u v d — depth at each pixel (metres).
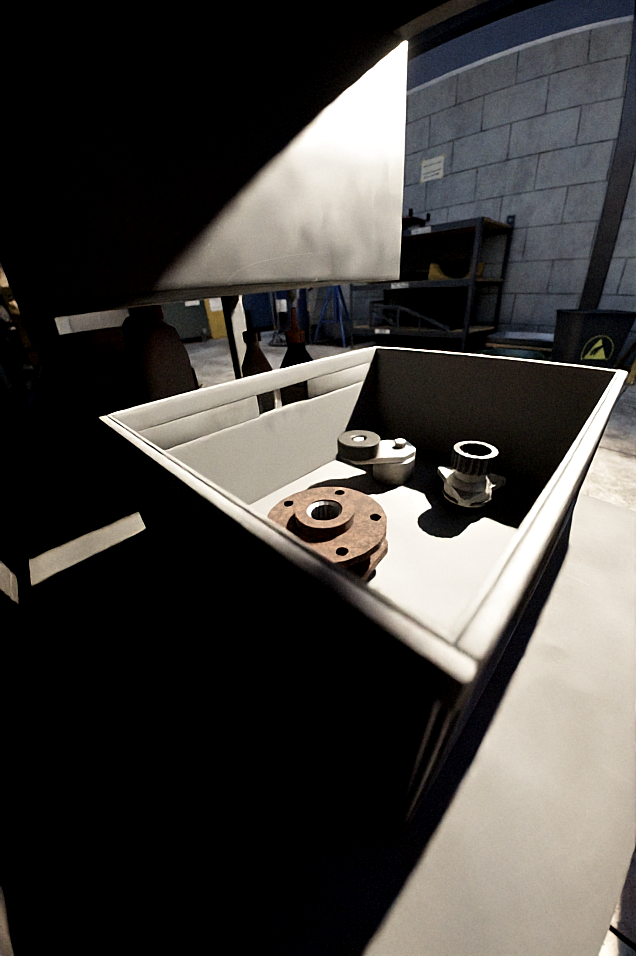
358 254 0.501
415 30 0.383
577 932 0.145
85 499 0.576
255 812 0.205
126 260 0.308
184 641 0.321
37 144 0.230
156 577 0.400
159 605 0.362
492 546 0.403
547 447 0.474
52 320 1.756
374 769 0.202
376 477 0.553
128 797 0.213
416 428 0.624
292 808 0.207
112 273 0.304
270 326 5.480
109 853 0.186
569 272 2.142
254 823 0.200
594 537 0.414
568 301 2.217
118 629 0.336
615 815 0.187
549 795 0.201
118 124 0.259
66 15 0.198
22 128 0.219
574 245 2.057
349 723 0.196
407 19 0.367
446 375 0.538
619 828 0.181
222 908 0.165
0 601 0.349
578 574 0.363
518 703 0.253
